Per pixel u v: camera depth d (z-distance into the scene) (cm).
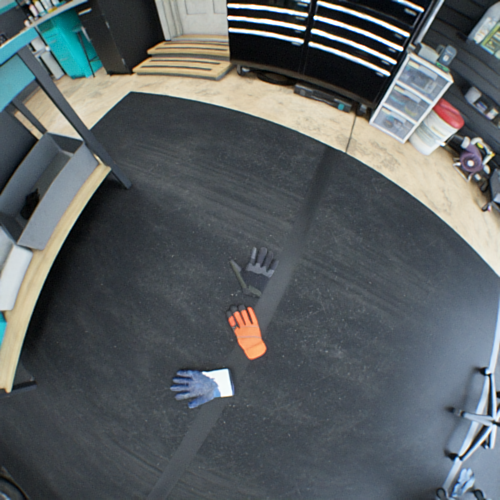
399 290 85.2
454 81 66.6
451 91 74.2
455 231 93.5
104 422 69.7
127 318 84.0
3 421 61.2
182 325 83.4
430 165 108.0
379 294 85.1
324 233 93.2
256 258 90.5
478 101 64.2
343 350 79.2
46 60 134.0
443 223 94.9
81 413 70.0
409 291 84.8
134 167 106.0
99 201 100.7
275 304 85.2
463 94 68.5
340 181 101.1
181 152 107.5
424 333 78.7
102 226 96.4
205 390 72.4
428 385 70.8
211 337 82.0
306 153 106.2
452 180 105.4
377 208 96.9
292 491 59.8
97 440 66.2
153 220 96.3
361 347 79.1
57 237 71.9
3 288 56.0
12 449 55.8
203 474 63.8
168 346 81.0
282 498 58.6
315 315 83.6
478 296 81.5
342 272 88.2
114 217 97.5
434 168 107.5
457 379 69.3
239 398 75.0
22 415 64.9
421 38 55.3
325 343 80.3
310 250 91.1
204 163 104.7
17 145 67.4
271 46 92.2
